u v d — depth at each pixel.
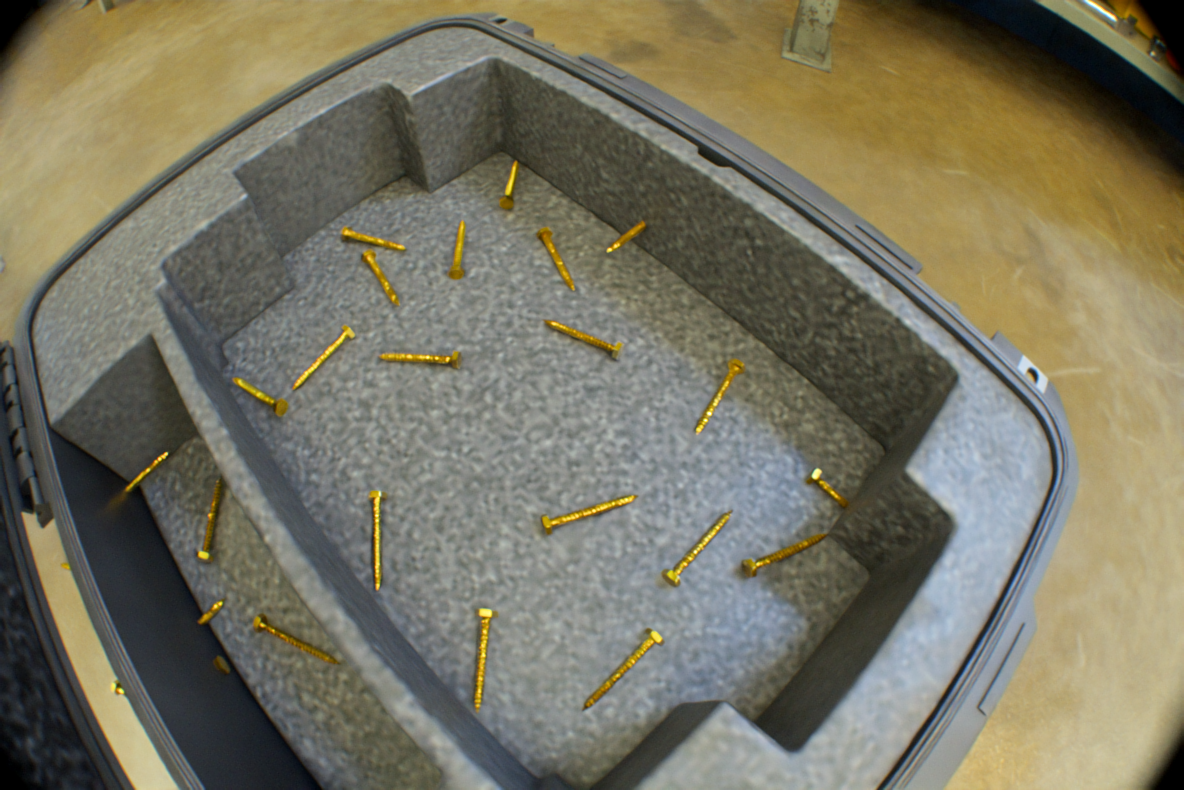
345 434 0.375
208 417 0.264
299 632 0.315
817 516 0.356
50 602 0.346
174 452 0.364
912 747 0.199
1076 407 0.458
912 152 0.617
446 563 0.339
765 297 0.380
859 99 0.663
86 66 0.807
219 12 0.828
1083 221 0.597
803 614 0.328
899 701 0.210
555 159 0.452
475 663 0.313
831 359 0.368
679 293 0.432
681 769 0.201
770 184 0.340
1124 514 0.405
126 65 0.768
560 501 0.359
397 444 0.373
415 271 0.437
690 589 0.336
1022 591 0.225
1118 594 0.369
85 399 0.273
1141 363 0.490
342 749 0.284
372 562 0.333
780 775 0.198
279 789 0.235
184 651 0.260
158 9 0.903
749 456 0.375
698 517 0.356
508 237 0.454
